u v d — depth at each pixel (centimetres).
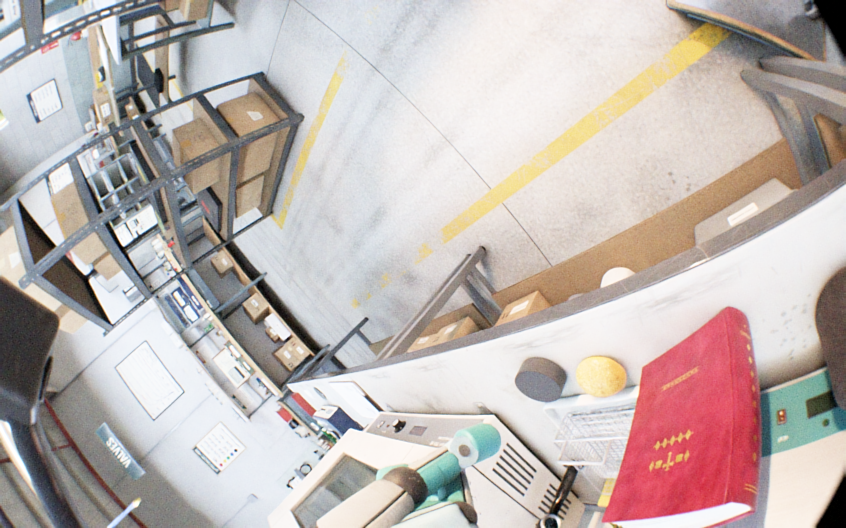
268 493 321.5
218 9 157.4
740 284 20.2
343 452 82.6
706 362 21.4
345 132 164.4
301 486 77.1
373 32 117.5
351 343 333.4
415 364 69.8
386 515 9.5
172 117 315.0
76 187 92.0
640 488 19.2
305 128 181.3
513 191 127.9
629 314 31.4
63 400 216.4
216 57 191.4
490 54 98.3
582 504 61.1
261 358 393.1
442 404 74.6
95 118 298.6
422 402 81.1
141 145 117.9
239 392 360.0
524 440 62.3
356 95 145.0
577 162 103.8
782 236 14.9
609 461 46.3
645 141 82.9
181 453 287.2
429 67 115.3
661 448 20.5
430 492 11.8
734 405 14.7
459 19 95.3
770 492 10.4
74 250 97.4
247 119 163.3
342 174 186.1
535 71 93.0
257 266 385.6
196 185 161.3
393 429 84.0
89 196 95.5
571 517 57.8
